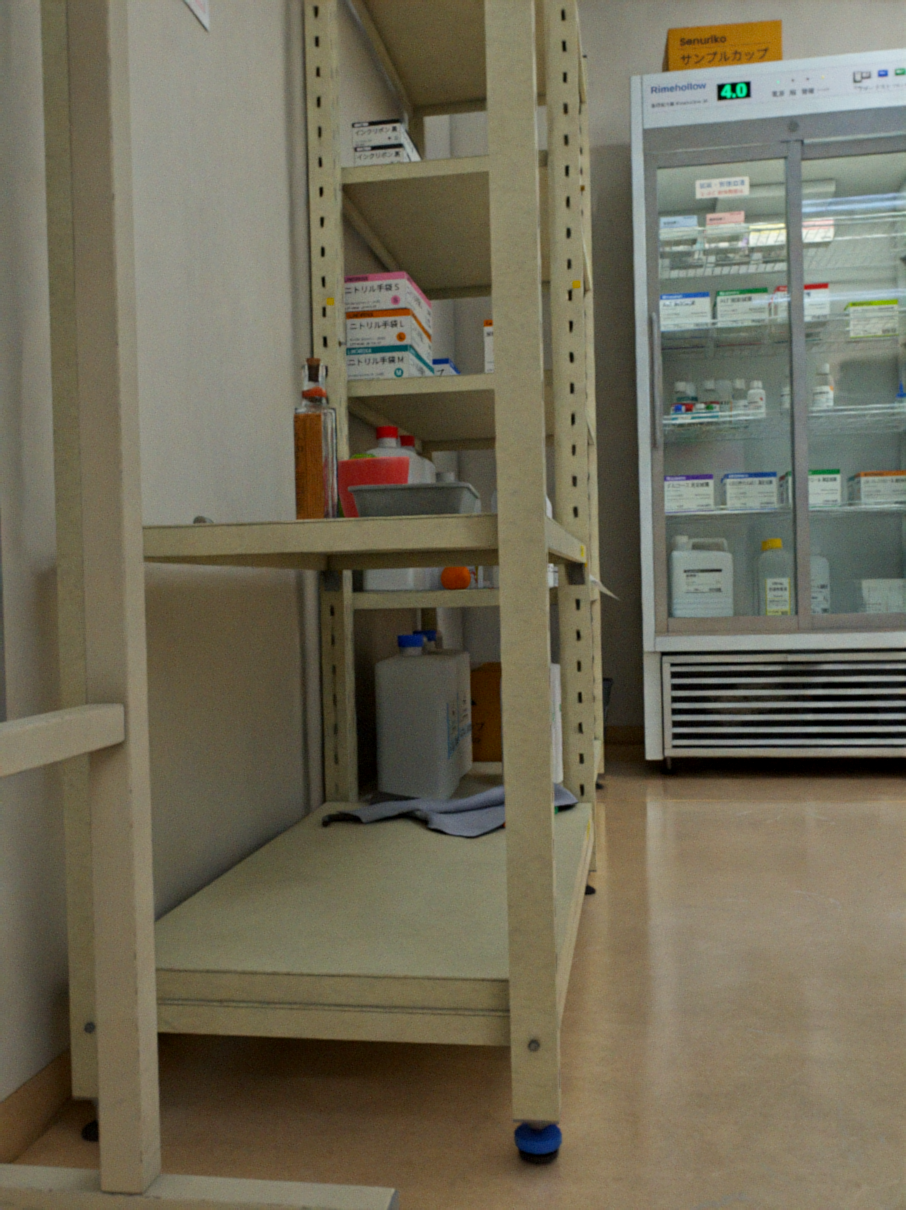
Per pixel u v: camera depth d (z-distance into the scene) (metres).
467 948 1.101
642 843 2.189
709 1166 0.968
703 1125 1.042
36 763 0.616
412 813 1.730
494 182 0.970
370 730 2.375
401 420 2.491
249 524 1.046
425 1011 1.022
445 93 2.768
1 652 0.955
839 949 1.530
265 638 1.723
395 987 1.031
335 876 1.395
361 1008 1.032
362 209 2.234
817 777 2.875
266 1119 1.076
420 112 2.837
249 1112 1.092
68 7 0.722
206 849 1.472
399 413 2.392
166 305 1.386
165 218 1.389
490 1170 0.971
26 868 1.043
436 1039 1.021
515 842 0.976
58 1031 1.092
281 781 1.783
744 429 3.309
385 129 2.034
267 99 1.794
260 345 1.732
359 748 2.279
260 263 1.741
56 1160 1.008
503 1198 0.926
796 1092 1.104
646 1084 1.131
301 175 1.970
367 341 2.047
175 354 1.410
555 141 1.824
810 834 2.229
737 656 2.863
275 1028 1.046
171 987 1.066
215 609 1.523
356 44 2.395
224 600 1.557
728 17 3.479
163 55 1.395
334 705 1.899
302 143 1.981
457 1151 1.005
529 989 0.976
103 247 0.721
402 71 2.645
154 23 1.371
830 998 1.351
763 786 2.768
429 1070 1.177
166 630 1.364
